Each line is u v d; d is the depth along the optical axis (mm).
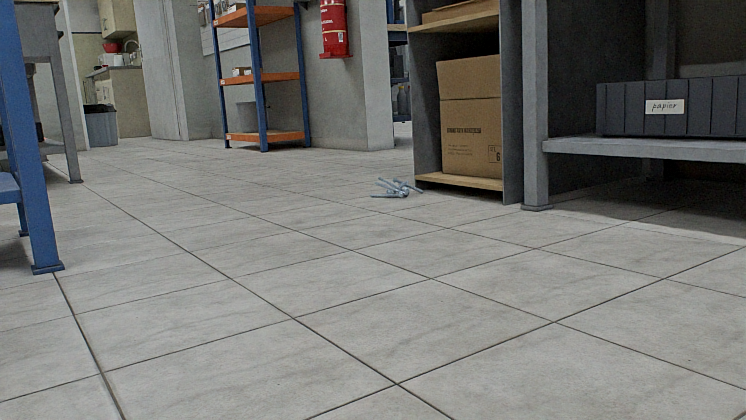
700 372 727
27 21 2885
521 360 788
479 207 1803
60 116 3018
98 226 1891
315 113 4264
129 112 7515
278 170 3073
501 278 1128
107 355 890
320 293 1109
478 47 2247
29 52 2907
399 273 1200
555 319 917
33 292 1231
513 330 886
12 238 1791
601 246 1299
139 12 6549
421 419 662
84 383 803
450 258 1282
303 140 4484
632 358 774
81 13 8661
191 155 4332
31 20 2894
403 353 832
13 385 811
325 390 742
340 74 3888
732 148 1252
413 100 2109
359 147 3832
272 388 756
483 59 1882
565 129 1917
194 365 837
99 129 6027
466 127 2012
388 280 1160
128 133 7541
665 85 1494
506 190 1801
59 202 2456
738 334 824
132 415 711
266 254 1414
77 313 1085
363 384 751
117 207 2235
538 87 1634
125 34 8464
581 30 1898
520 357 797
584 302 979
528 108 1663
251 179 2788
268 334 931
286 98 4620
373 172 2757
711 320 876
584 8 1892
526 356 799
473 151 2004
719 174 1970
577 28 1886
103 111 5975
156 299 1135
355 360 820
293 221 1774
